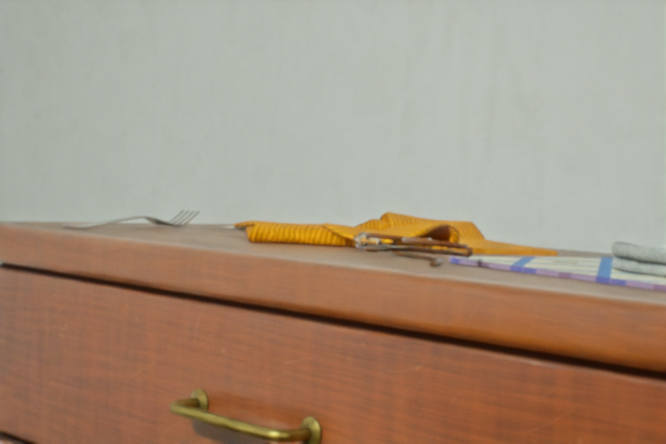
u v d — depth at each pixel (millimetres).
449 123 1483
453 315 755
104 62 1951
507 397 744
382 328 829
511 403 741
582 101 1358
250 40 1722
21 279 1166
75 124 2002
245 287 901
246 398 922
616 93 1329
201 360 963
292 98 1665
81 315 1089
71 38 2012
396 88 1540
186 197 1812
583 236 1356
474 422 762
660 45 1294
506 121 1427
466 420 767
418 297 777
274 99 1688
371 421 827
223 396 942
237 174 1738
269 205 1693
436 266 866
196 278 944
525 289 721
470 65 1462
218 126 1766
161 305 1002
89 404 1078
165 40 1848
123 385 1040
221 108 1762
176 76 1830
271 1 1694
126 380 1037
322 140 1626
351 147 1591
